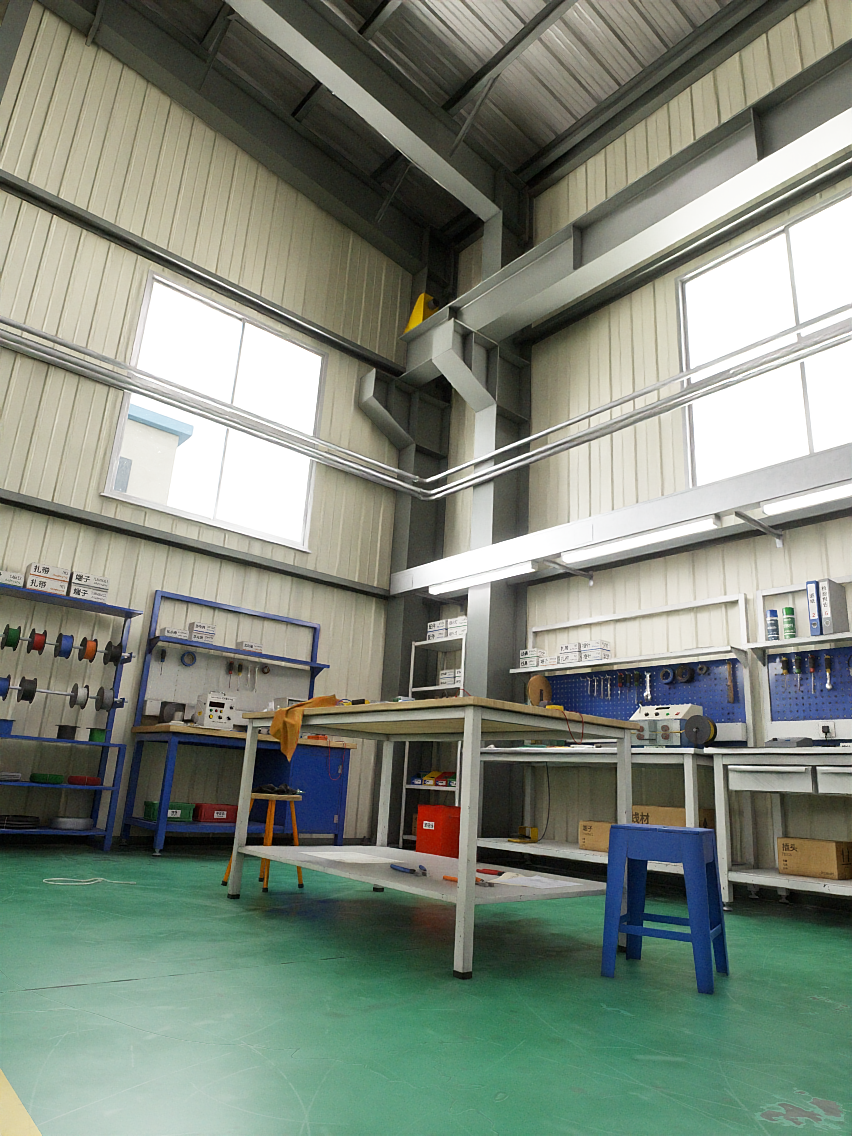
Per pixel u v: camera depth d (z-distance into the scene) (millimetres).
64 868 3823
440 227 8473
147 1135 1091
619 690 5298
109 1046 1435
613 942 2271
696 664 4924
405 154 7370
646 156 6432
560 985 2119
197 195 6591
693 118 6119
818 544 4533
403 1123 1190
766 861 4338
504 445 6667
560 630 5985
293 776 5345
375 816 6487
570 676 5724
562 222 7139
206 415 5496
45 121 5775
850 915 3784
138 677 5486
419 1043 1572
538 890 2462
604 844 4623
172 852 4921
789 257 5118
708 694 4808
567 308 6553
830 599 4121
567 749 4695
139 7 6284
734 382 4623
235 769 5842
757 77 5701
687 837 2266
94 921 2583
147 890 3323
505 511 6510
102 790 5171
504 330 6484
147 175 6298
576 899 3885
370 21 6363
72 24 6006
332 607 6720
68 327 5620
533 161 7465
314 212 7458
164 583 5732
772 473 4203
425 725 3252
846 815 4050
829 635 4085
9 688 4686
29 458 5251
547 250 6168
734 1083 1434
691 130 6092
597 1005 1935
